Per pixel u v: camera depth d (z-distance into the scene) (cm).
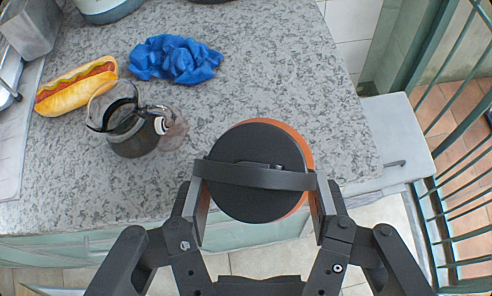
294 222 68.3
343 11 83.9
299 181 11.0
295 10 46.0
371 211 112.8
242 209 14.2
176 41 42.8
